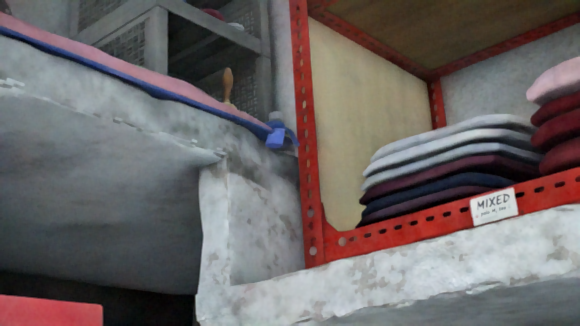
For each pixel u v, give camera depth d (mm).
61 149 990
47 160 1020
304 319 900
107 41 1711
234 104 1905
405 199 1118
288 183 1184
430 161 1121
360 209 1282
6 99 844
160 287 1828
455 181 1065
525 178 1159
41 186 1116
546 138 991
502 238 746
